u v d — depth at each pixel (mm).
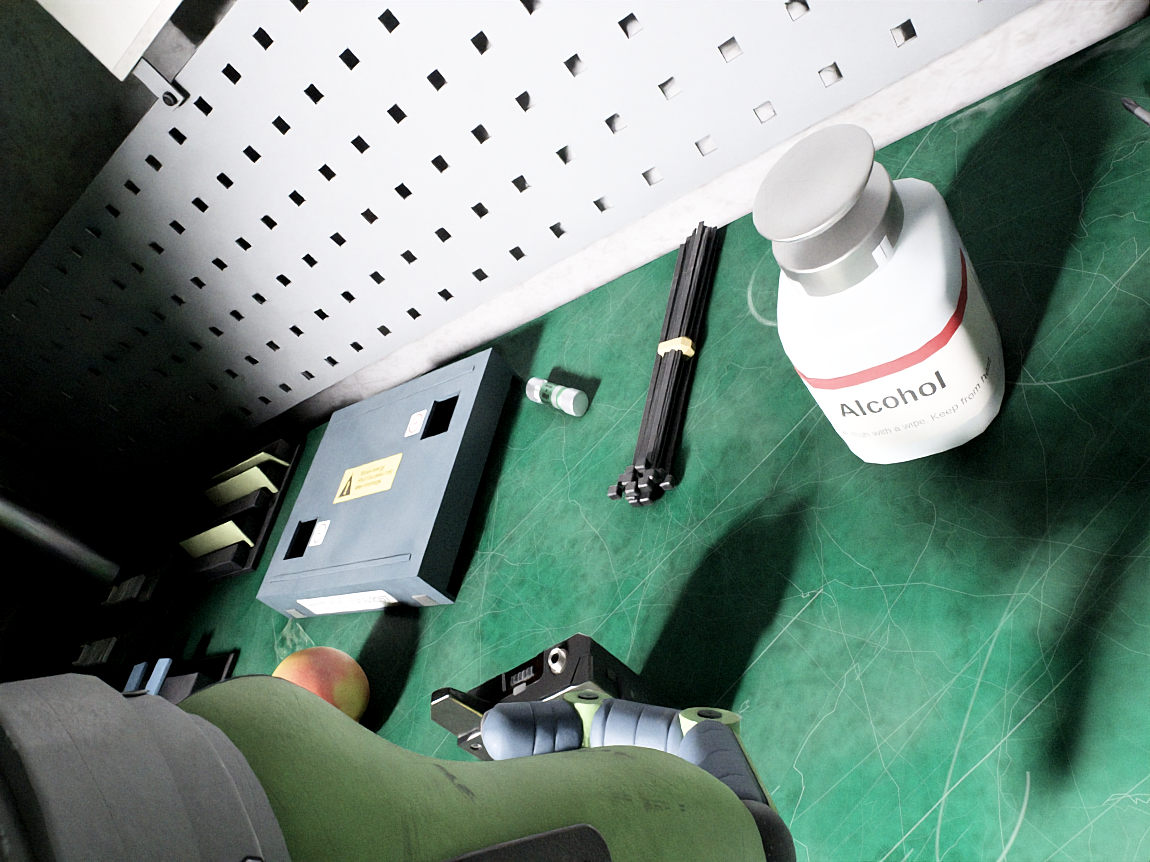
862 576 307
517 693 285
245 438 926
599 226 518
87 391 824
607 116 457
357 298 622
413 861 101
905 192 282
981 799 243
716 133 450
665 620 360
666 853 123
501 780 119
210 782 84
